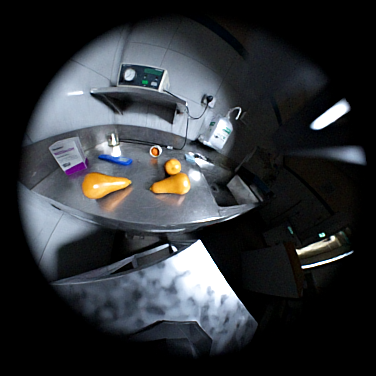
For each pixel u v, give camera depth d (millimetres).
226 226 1136
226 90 245
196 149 600
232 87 220
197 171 381
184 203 199
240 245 883
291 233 528
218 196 653
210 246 781
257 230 1301
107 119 184
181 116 384
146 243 552
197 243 172
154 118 350
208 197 259
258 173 1141
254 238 1075
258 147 657
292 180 954
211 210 217
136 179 184
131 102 212
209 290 69
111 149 223
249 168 962
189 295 55
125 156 234
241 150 687
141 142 411
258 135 540
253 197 552
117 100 140
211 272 111
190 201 213
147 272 74
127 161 202
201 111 373
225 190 799
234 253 752
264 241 1060
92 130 121
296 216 705
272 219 1338
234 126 475
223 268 551
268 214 1522
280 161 994
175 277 86
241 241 953
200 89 247
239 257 703
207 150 624
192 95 277
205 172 673
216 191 702
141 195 158
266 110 309
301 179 705
